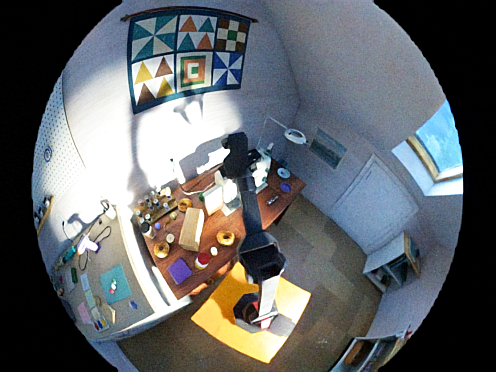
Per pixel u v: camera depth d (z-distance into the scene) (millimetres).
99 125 293
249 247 302
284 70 895
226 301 489
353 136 1119
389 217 1039
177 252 629
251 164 453
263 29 497
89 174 340
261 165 828
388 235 1070
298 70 903
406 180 736
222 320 425
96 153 340
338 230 1697
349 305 975
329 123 1269
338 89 773
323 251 1477
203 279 570
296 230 1639
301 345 718
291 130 919
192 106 635
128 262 395
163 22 190
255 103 961
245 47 545
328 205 1760
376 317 682
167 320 761
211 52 463
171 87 468
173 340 624
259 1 290
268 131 1347
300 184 1089
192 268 594
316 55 596
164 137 626
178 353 525
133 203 672
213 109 748
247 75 728
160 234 667
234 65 604
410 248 629
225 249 691
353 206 1452
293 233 1608
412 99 206
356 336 612
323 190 1732
